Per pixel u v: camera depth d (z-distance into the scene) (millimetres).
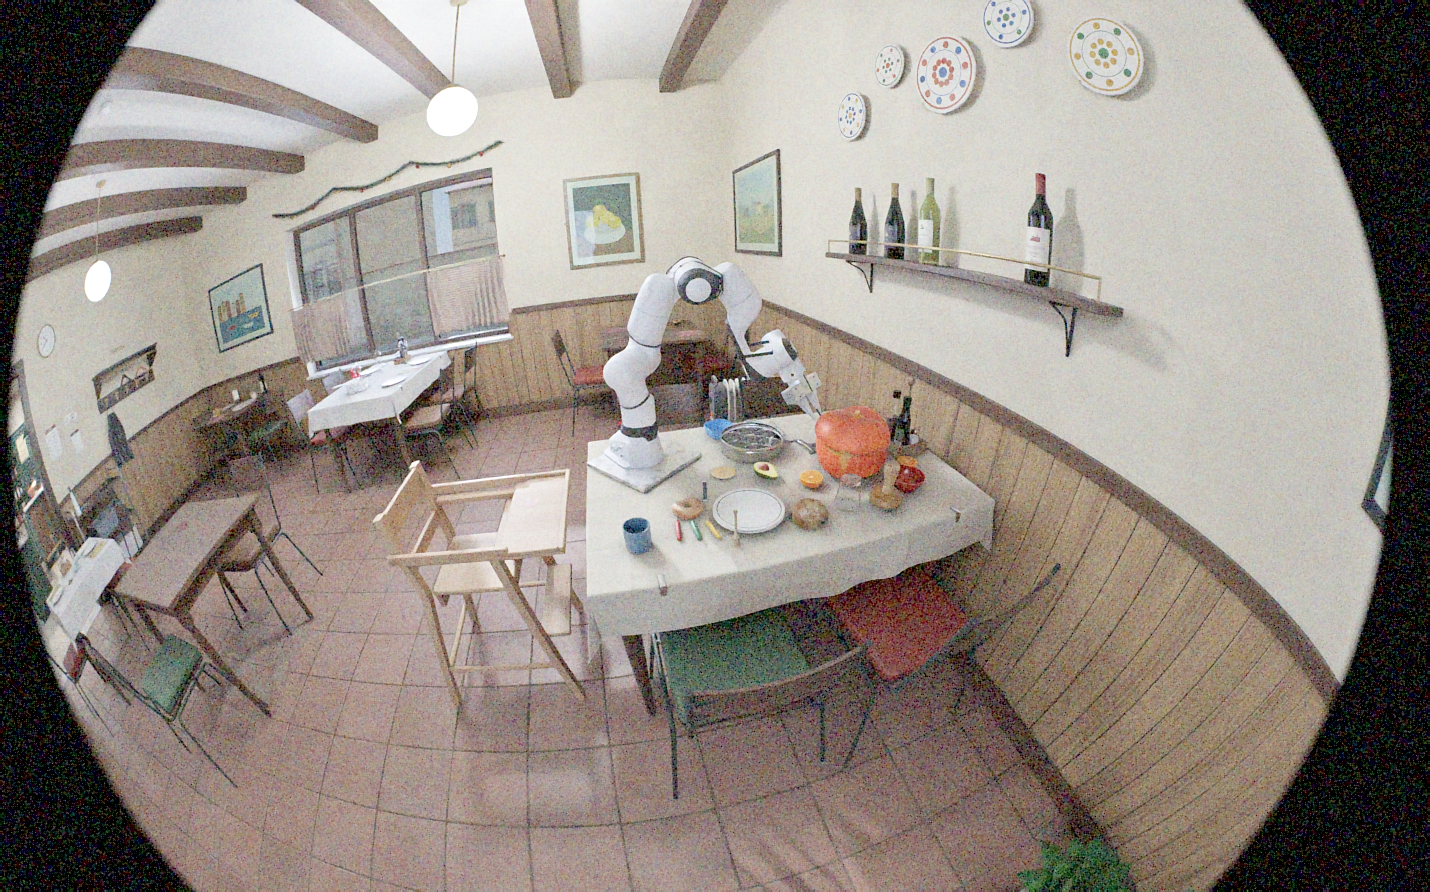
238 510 1100
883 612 1137
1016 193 867
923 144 1165
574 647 1569
